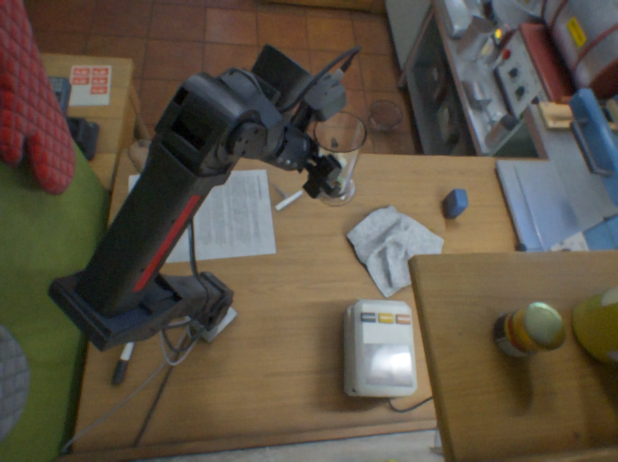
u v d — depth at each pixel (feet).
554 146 3.942
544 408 1.157
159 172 1.154
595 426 1.157
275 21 8.427
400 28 7.813
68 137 2.112
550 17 4.745
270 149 1.415
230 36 8.026
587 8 4.199
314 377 2.646
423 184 3.485
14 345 1.617
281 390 2.580
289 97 1.299
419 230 3.169
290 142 1.481
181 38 7.792
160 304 1.446
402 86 8.001
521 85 5.091
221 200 3.106
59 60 3.656
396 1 8.009
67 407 2.406
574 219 3.461
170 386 2.490
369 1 8.746
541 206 3.441
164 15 7.992
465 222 3.379
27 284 1.990
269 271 2.918
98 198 2.930
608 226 2.533
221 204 3.091
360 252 3.051
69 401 2.433
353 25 8.765
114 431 2.341
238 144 1.134
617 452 1.040
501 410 1.135
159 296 1.477
